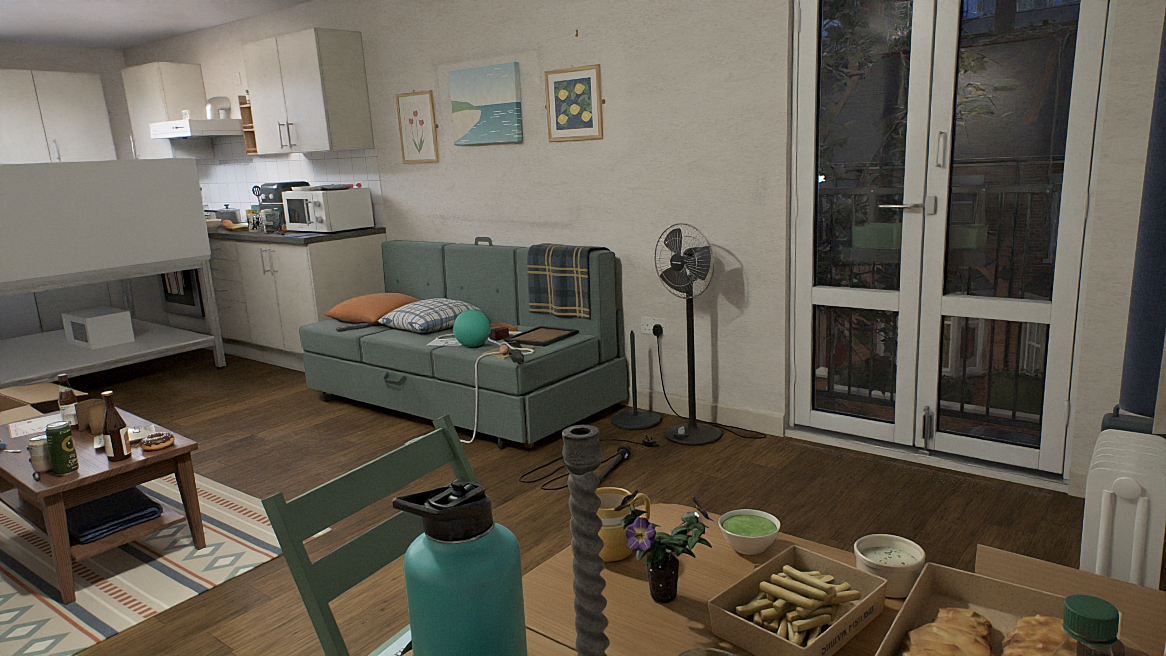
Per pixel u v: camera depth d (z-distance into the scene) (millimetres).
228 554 2830
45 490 2476
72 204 4599
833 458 3368
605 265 3894
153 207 4930
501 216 4494
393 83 4833
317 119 4839
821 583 1013
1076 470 2918
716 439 3620
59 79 6306
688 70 3569
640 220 3900
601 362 4040
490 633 804
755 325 3621
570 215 4174
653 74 3686
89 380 5294
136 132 6364
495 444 3734
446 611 790
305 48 4764
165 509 2898
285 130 5076
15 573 2800
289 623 2395
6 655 2328
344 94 4867
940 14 2933
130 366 5605
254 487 3403
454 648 798
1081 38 2690
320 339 4408
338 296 4950
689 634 1012
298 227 5057
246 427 4178
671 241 3537
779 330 3551
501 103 4254
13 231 4400
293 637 2324
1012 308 2983
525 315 4232
